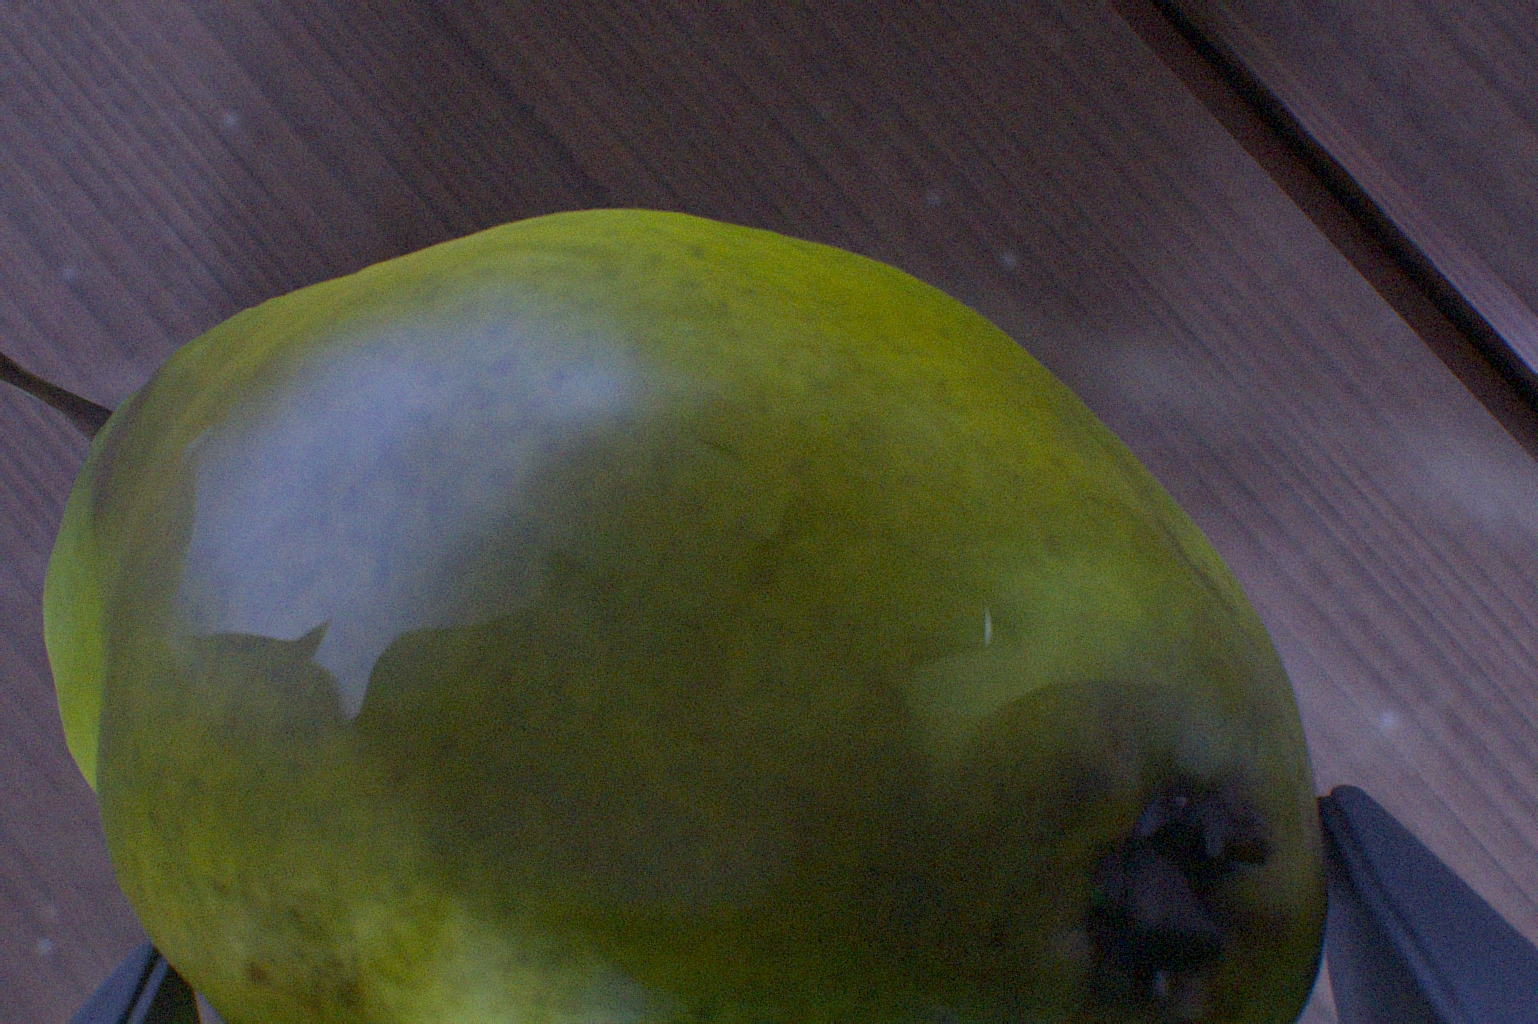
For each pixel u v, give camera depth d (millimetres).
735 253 152
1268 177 208
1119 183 209
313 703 140
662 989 135
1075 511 142
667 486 136
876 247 210
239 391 151
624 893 134
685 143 212
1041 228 209
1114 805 134
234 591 144
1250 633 153
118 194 216
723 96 212
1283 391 206
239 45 216
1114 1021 140
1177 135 209
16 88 217
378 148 214
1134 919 139
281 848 141
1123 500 147
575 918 135
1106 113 210
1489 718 203
